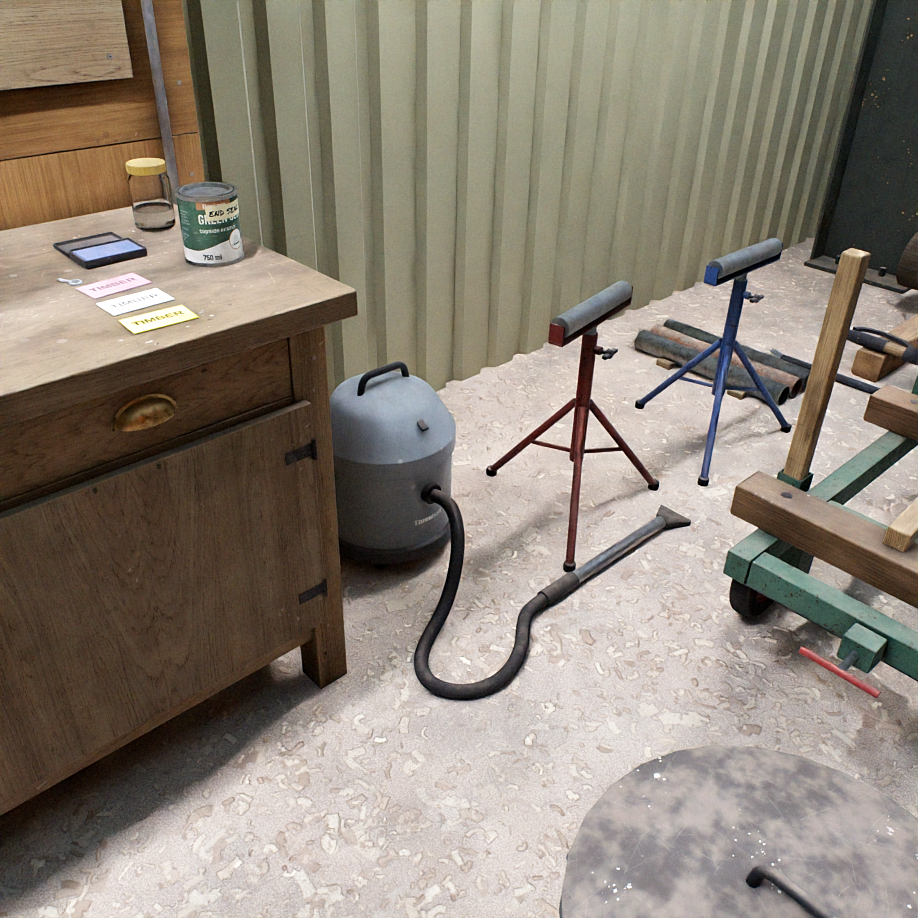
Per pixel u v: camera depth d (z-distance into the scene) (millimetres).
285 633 1666
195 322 1291
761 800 1004
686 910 886
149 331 1260
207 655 1548
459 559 1992
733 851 942
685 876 918
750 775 1042
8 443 1167
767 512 1736
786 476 1905
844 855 942
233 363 1361
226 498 1431
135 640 1422
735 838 956
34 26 1517
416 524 2098
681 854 940
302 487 1539
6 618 1245
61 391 1142
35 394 1120
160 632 1452
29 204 1646
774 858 935
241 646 1598
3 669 1275
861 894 904
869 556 1603
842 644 1529
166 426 1325
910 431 2079
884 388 2149
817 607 1607
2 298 1351
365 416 1974
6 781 1361
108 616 1365
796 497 1737
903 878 926
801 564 1927
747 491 1756
